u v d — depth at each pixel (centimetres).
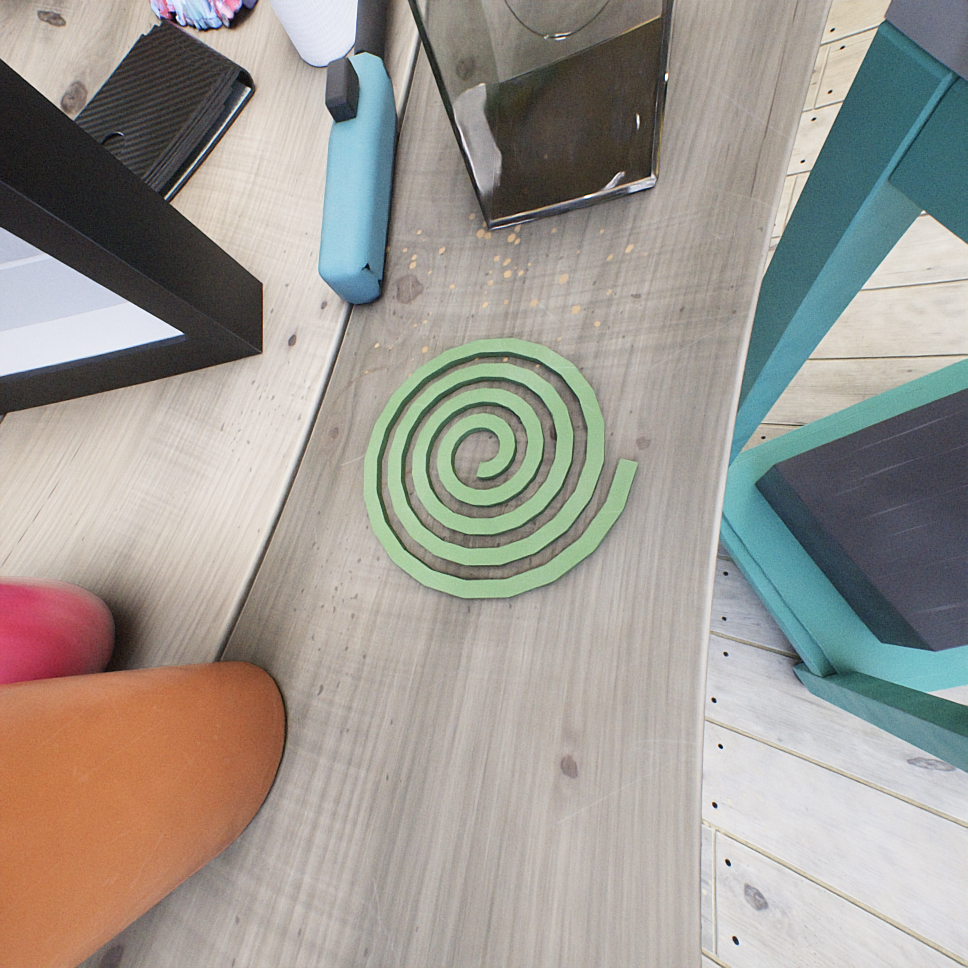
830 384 84.8
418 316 21.1
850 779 70.1
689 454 15.4
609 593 14.9
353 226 20.6
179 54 29.7
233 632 19.2
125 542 22.3
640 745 13.5
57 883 11.0
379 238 21.6
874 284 87.9
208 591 20.1
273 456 21.4
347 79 21.5
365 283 20.9
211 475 22.1
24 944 10.8
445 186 22.8
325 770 16.3
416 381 19.6
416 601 17.0
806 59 18.3
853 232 23.7
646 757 13.4
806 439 69.5
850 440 58.9
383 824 15.2
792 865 69.9
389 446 19.5
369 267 20.7
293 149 27.0
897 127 20.0
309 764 16.5
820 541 59.8
